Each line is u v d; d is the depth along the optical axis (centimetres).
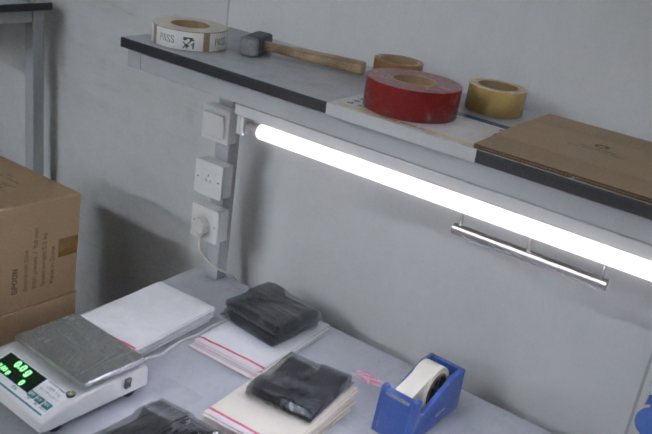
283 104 155.1
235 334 192.9
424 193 142.8
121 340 181.2
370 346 198.9
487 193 135.2
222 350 185.7
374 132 145.0
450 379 172.5
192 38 168.4
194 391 172.7
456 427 173.6
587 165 130.6
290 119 155.0
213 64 162.2
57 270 204.1
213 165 203.0
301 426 158.9
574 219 127.8
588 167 129.7
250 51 172.1
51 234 198.7
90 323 175.2
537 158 130.3
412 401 163.0
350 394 171.4
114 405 164.8
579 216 127.3
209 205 210.2
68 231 202.9
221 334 191.9
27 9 234.6
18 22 237.3
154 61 171.9
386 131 142.0
